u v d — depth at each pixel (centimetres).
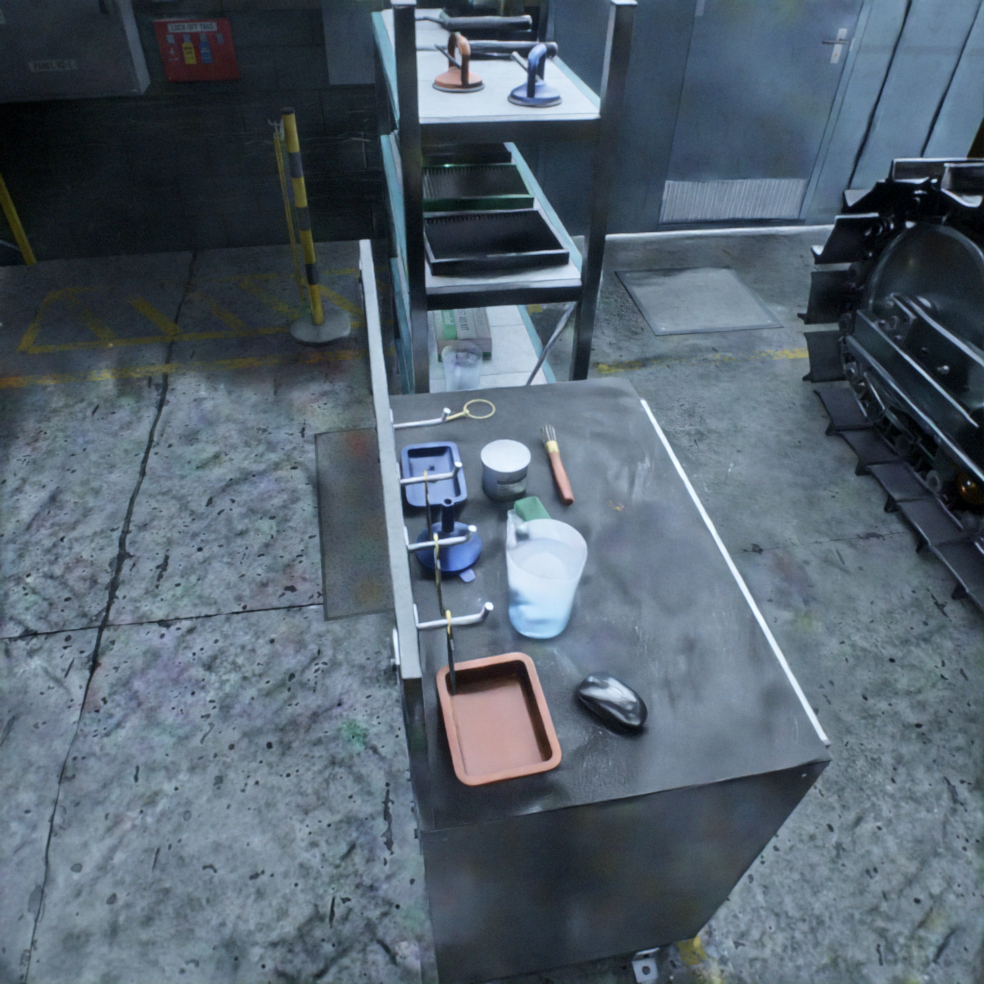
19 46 301.9
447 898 105.6
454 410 148.2
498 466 124.5
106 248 389.1
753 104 381.4
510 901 111.7
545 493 130.9
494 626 109.4
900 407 265.7
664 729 97.7
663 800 93.6
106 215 377.3
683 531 124.8
